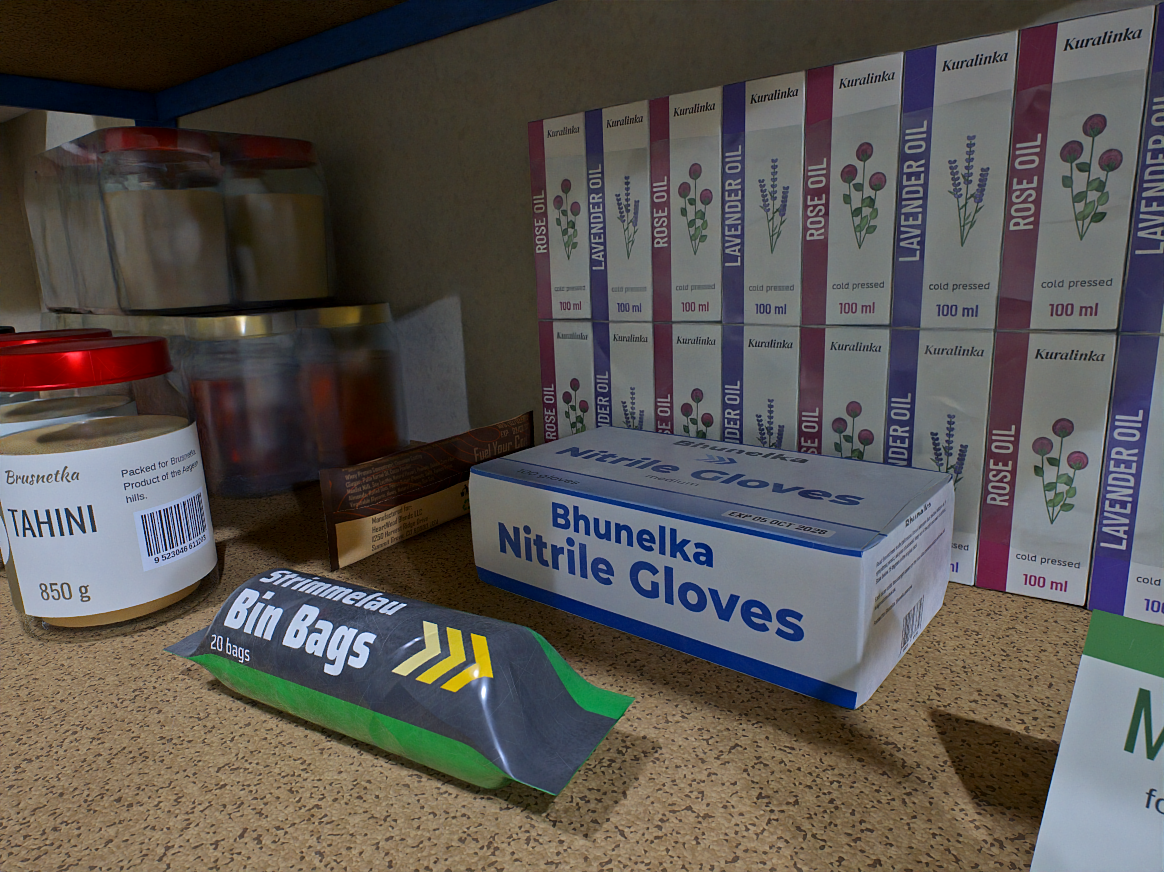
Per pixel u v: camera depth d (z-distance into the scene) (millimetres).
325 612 277
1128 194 317
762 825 234
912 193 368
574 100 573
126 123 1015
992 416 366
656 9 517
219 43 739
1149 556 338
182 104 892
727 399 452
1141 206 315
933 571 344
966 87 345
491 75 617
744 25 483
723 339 446
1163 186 310
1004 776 250
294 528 518
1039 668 312
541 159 501
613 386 502
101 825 246
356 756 275
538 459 414
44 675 340
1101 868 194
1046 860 201
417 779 261
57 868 229
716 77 501
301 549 479
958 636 340
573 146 484
